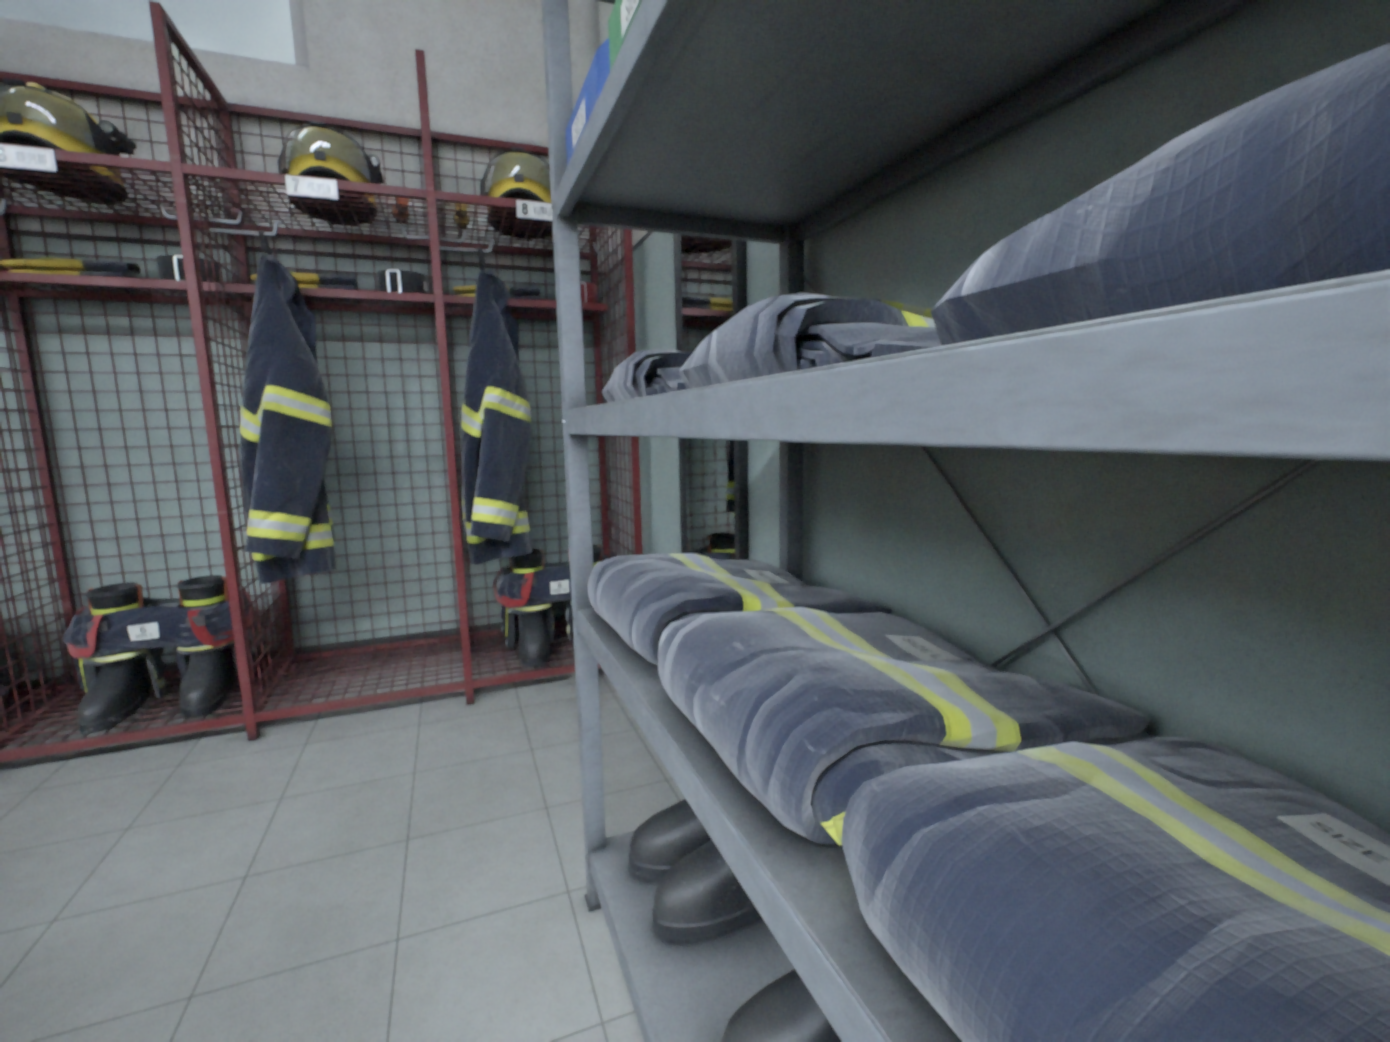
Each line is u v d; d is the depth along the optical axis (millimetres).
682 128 779
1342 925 274
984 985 282
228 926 1170
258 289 1845
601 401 2641
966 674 591
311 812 1517
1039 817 334
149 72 2017
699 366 599
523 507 2201
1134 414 184
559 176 1004
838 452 1154
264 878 1295
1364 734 502
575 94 2484
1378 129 164
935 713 485
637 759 1732
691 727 666
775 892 434
